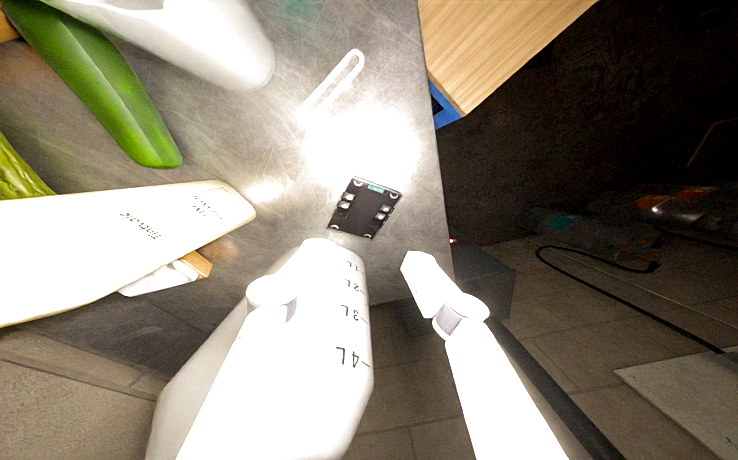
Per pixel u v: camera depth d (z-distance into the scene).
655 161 1.237
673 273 0.911
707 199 1.033
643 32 0.859
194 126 0.202
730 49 0.931
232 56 0.175
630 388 0.574
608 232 0.905
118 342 0.284
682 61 0.938
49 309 0.091
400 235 0.311
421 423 0.600
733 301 0.740
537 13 0.257
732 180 1.302
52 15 0.123
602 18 0.817
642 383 0.569
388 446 0.568
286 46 0.175
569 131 1.071
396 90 0.203
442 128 0.994
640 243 0.863
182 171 0.224
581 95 0.975
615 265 0.968
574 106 1.001
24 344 0.226
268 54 0.177
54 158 0.204
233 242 0.286
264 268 0.320
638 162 1.228
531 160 1.144
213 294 0.341
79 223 0.105
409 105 0.211
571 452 0.487
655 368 0.595
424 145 0.237
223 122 0.202
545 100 0.971
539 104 0.978
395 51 0.185
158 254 0.132
